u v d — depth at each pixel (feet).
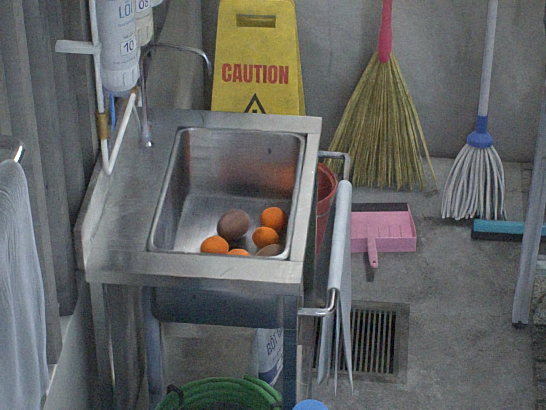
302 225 8.588
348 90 13.375
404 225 12.901
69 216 8.383
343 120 12.924
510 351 11.632
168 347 10.735
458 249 12.658
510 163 13.688
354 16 12.884
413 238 12.538
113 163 8.062
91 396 9.044
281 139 9.360
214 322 8.679
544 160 10.812
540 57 12.965
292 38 12.217
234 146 9.430
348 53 13.128
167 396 10.011
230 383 10.134
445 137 13.599
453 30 12.878
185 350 10.711
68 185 8.247
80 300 8.523
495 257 12.575
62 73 7.788
